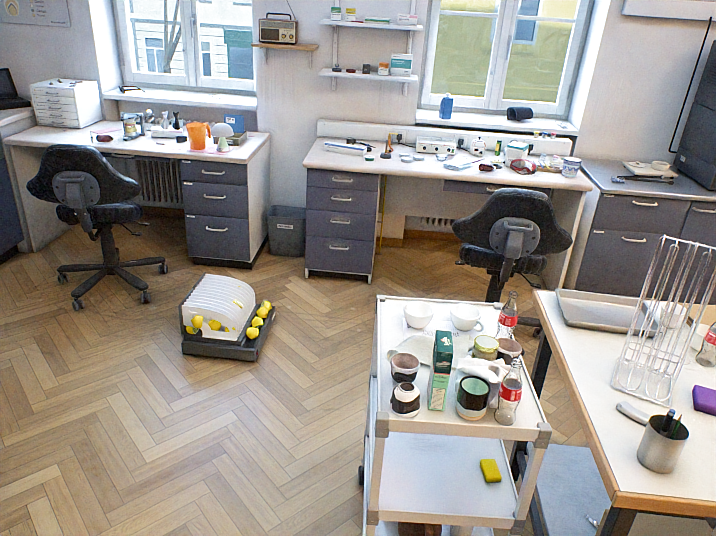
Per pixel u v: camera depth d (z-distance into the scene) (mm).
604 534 1306
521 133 3955
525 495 1394
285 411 2542
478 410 1303
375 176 3301
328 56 3641
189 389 2637
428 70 3908
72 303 3159
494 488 1534
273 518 2037
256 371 2787
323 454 2326
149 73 4083
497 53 3821
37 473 2153
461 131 3722
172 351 2892
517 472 2207
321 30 3573
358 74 3492
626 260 3419
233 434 2396
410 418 1318
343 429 2462
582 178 3282
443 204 3933
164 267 3594
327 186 3355
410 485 1526
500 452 1655
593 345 1641
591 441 1307
